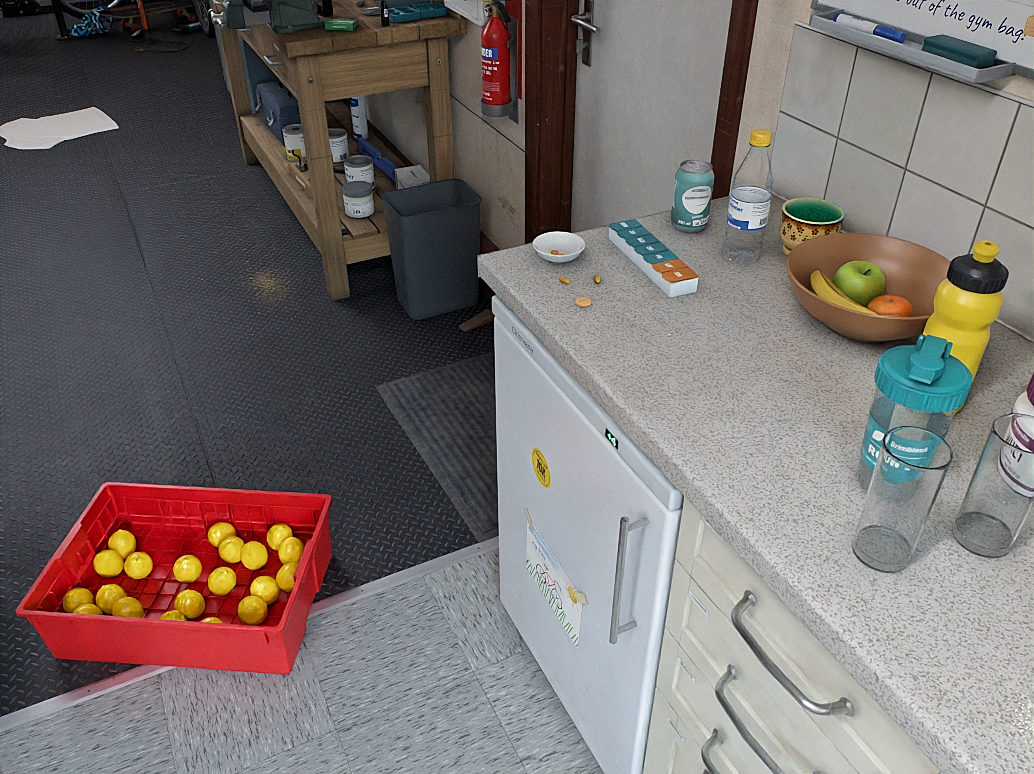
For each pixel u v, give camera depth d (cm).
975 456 106.9
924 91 132.1
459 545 217.9
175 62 541.0
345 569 211.8
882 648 84.6
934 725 78.1
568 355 126.1
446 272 295.0
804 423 112.1
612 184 243.9
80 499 231.7
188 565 198.4
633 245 145.1
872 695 84.2
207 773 170.5
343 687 185.6
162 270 330.8
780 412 114.0
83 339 293.2
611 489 128.0
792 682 94.2
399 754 173.4
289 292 317.4
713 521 102.1
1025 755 75.8
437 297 299.3
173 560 208.9
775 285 140.2
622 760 154.2
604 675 151.0
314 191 289.2
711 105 196.0
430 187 297.0
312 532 212.9
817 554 94.3
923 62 123.0
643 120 221.8
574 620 157.0
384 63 275.7
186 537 214.9
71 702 182.9
